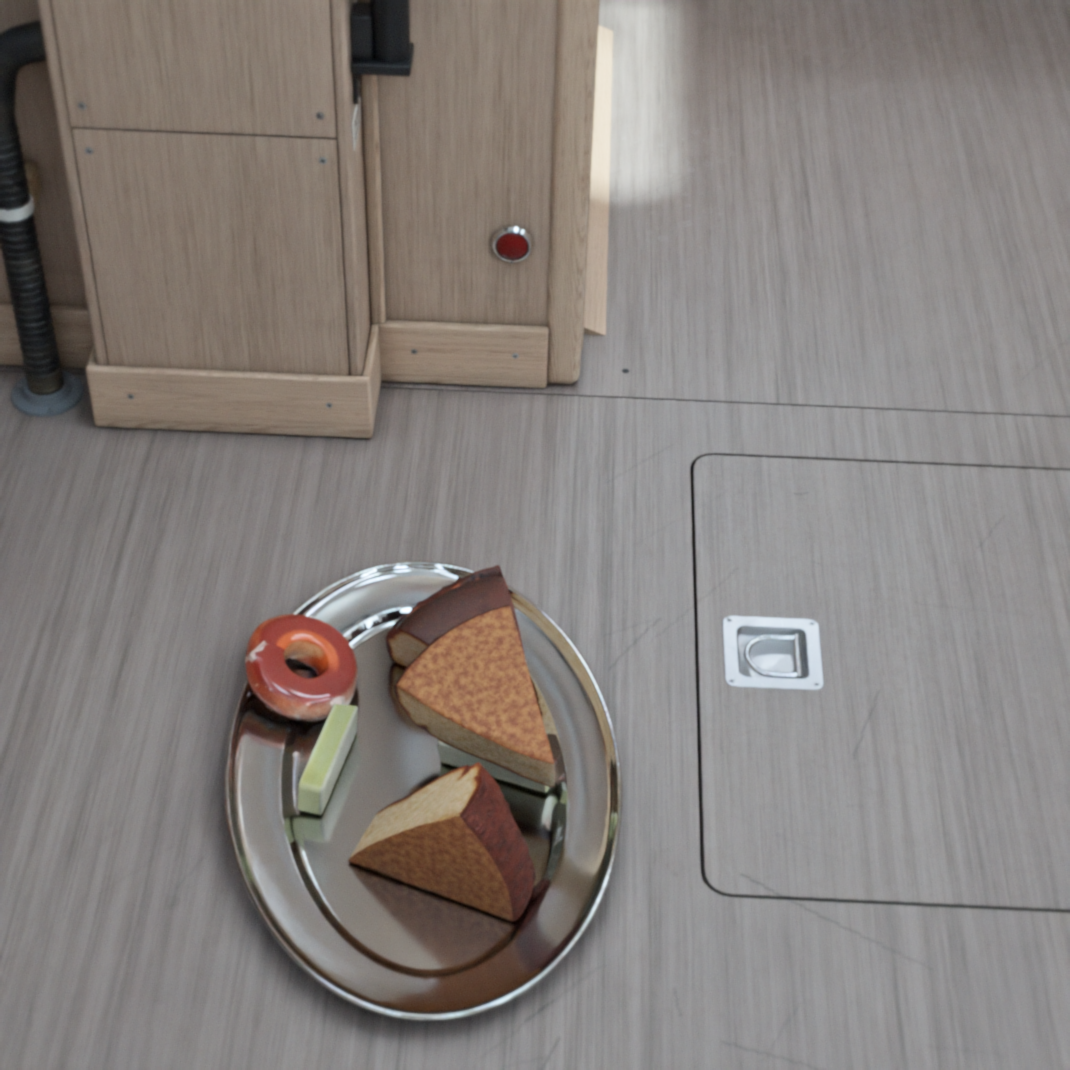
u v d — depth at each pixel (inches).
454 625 61.58
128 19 60.67
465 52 64.78
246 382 69.90
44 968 54.83
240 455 70.76
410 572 65.67
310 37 60.85
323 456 70.83
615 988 54.80
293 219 65.47
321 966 54.40
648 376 74.62
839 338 76.62
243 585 65.97
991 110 89.21
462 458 70.93
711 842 58.58
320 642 62.00
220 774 60.03
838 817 59.39
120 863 57.51
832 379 74.75
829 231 81.91
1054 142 87.37
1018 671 63.95
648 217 82.34
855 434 72.43
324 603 64.55
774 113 88.58
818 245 81.16
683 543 67.97
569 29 63.80
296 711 60.41
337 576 66.39
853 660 64.13
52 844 57.95
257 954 55.33
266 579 66.20
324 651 61.91
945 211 83.20
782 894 57.27
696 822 59.12
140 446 70.99
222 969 54.94
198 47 61.24
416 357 73.03
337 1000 54.30
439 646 58.53
